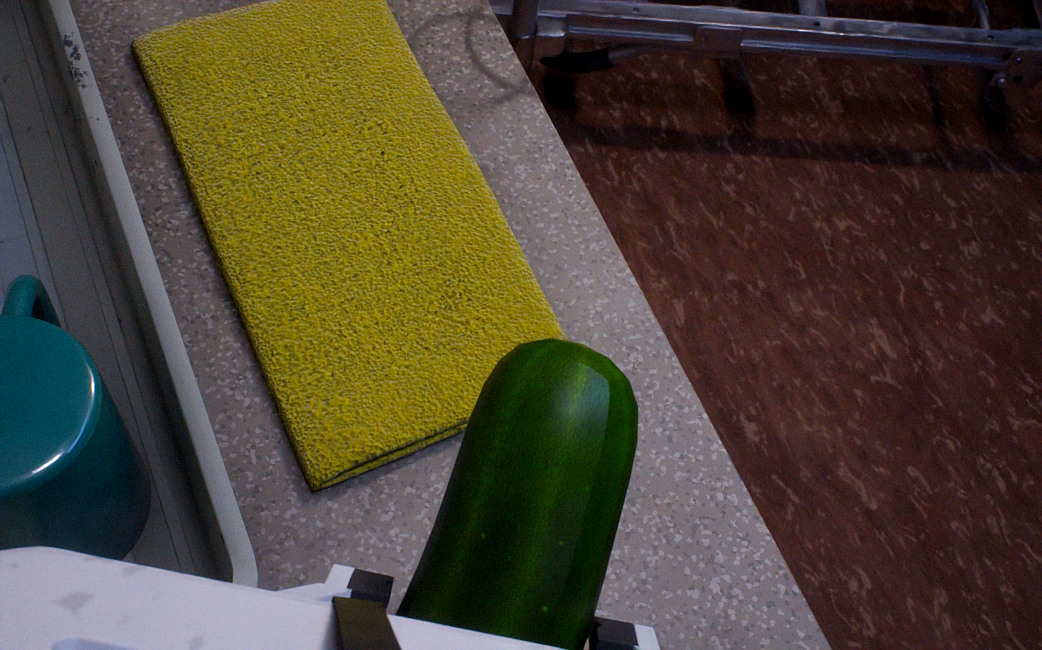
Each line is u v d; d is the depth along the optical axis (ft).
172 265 1.865
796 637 1.669
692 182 5.931
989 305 5.747
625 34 5.300
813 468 5.178
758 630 1.668
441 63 2.149
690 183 5.926
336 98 2.039
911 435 5.321
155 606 0.686
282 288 1.826
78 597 0.677
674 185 5.907
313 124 2.004
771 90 6.319
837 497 5.119
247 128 1.982
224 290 1.852
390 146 1.995
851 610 4.861
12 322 1.392
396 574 1.649
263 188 1.922
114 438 1.426
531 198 2.014
